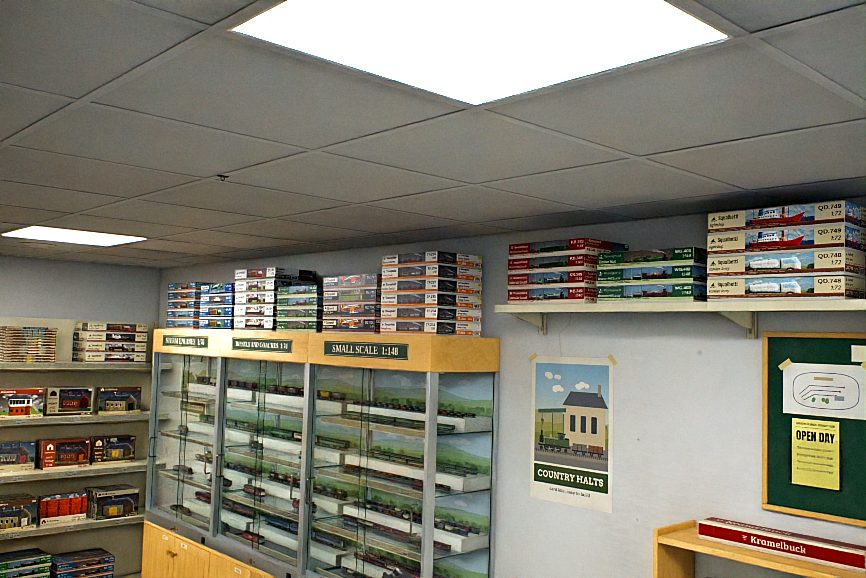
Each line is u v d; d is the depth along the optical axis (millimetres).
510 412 3597
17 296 5643
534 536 3452
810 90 1545
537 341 3511
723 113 1710
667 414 3028
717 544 2649
